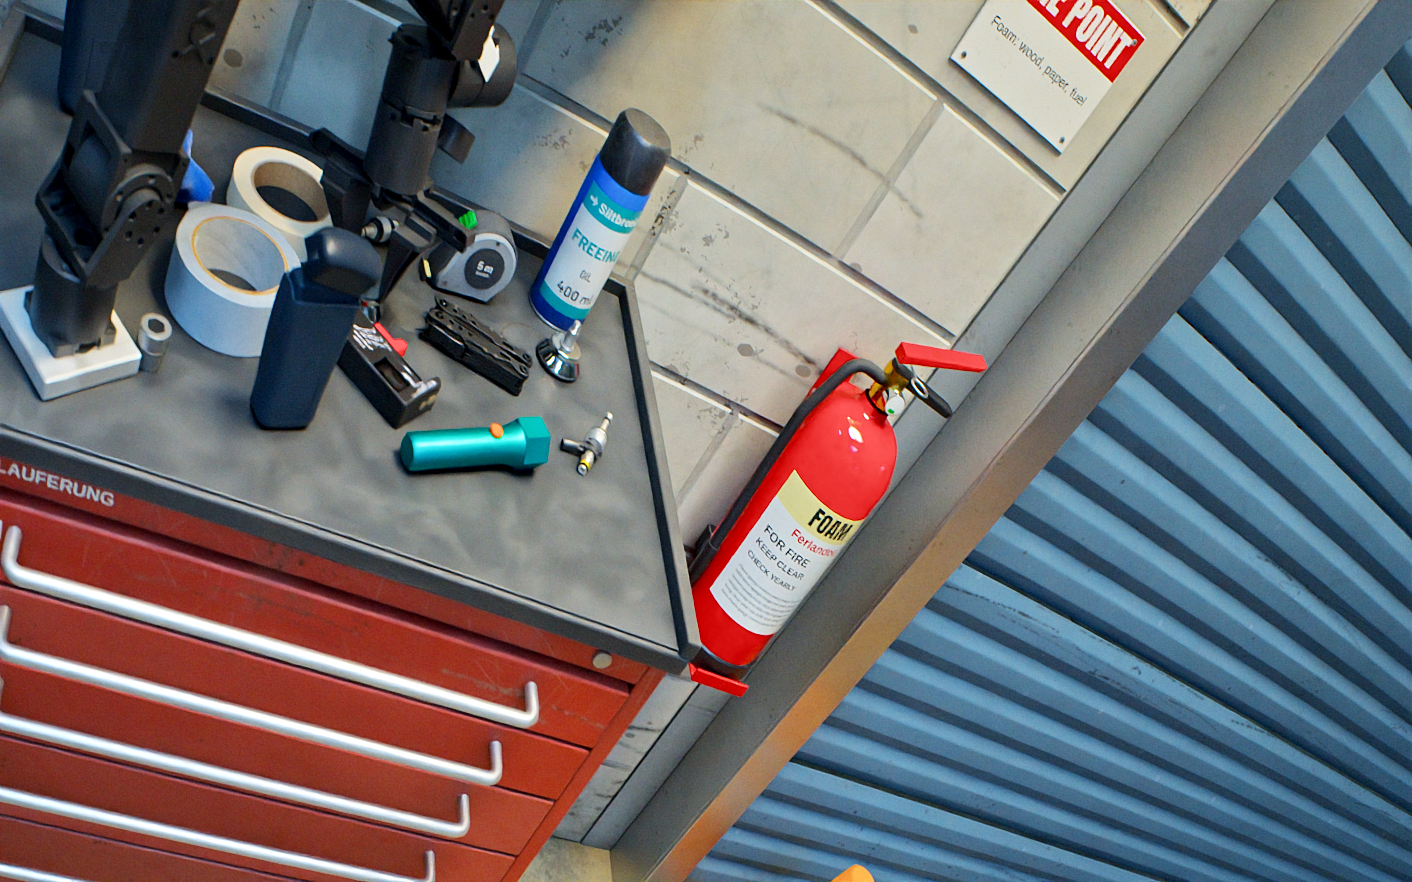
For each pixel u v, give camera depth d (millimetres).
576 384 1111
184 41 634
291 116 1080
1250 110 1127
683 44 1093
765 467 1391
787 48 1110
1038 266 1353
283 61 1040
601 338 1180
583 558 987
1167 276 1235
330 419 892
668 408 1445
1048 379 1363
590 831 2135
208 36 645
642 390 1151
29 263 787
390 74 842
